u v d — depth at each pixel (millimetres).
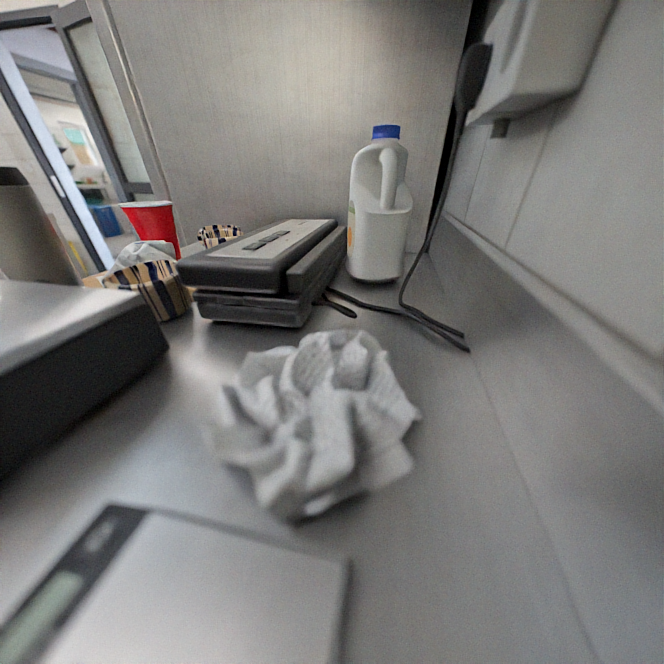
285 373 217
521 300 192
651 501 91
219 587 106
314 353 237
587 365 126
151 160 682
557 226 188
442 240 499
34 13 1862
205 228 638
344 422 149
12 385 161
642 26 138
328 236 464
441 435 195
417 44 470
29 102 2401
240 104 574
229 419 173
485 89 248
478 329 267
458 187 495
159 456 180
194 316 359
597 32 164
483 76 252
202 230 607
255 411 195
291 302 294
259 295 307
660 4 129
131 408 217
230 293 314
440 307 384
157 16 520
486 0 456
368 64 497
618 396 108
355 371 221
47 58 2866
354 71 507
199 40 528
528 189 235
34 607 108
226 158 642
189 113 604
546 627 112
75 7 1708
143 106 625
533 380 166
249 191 675
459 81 260
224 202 705
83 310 208
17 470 172
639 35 139
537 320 170
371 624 113
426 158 560
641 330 119
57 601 109
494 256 256
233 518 148
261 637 94
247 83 551
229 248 341
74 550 126
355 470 161
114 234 5265
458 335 312
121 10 527
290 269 301
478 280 284
